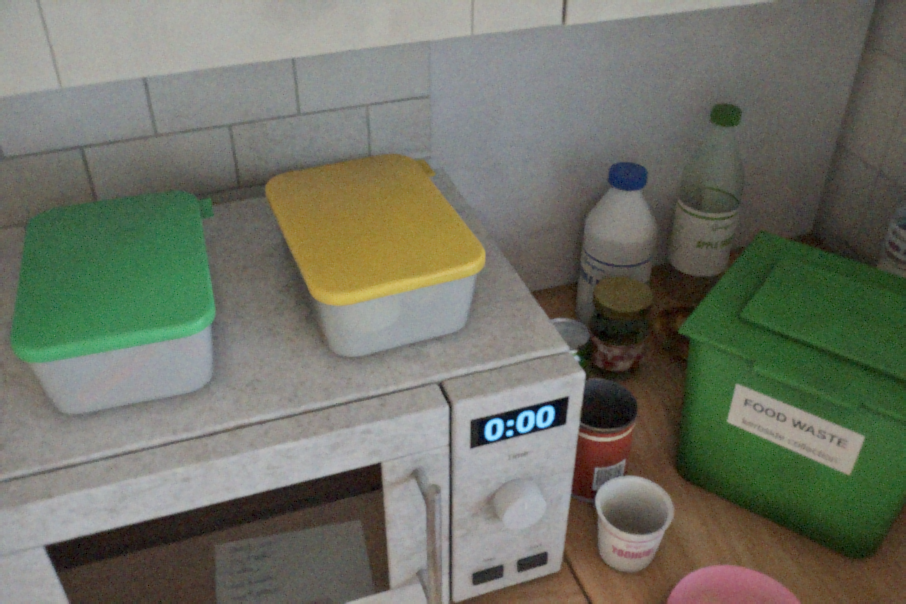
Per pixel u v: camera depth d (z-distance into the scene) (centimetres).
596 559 87.2
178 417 64.8
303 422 64.7
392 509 70.8
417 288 66.8
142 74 56.6
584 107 109.0
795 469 84.7
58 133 89.0
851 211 126.4
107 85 87.9
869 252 124.6
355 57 94.9
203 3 55.3
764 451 85.8
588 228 108.9
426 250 69.2
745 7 108.2
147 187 95.6
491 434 69.4
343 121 98.8
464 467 70.8
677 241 117.2
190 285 65.4
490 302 76.1
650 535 81.1
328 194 76.1
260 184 100.0
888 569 86.1
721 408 86.1
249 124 95.3
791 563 86.7
